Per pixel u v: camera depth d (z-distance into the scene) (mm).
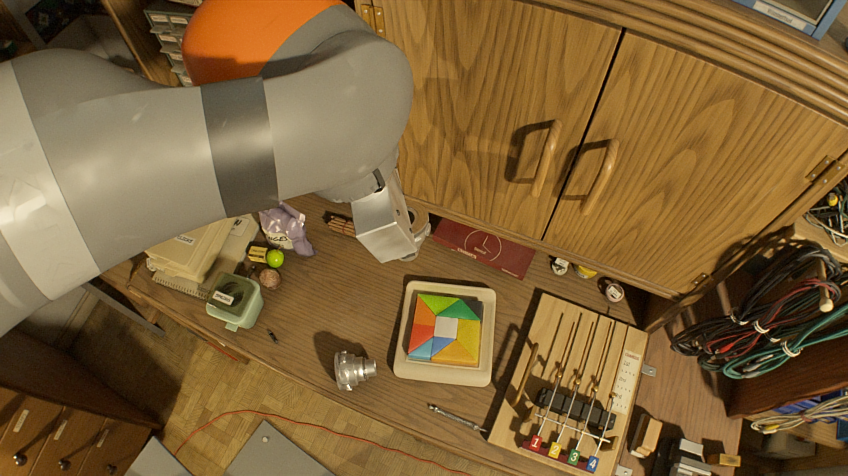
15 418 726
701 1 278
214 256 849
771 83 300
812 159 334
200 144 193
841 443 781
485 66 432
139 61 663
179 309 820
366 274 854
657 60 341
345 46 232
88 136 161
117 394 1345
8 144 137
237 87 195
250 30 232
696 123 375
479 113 495
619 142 442
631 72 364
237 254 864
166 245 792
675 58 330
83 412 937
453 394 742
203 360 1450
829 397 696
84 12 1055
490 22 383
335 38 237
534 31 372
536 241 675
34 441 787
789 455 1034
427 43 435
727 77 319
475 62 433
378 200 418
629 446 704
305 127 222
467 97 481
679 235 519
